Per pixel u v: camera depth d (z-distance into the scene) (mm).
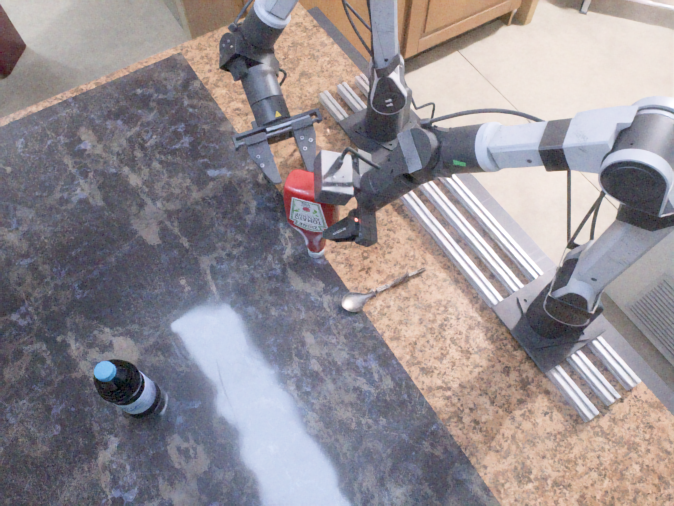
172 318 915
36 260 966
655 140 511
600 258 663
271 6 803
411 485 795
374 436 827
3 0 2365
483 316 919
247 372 872
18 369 874
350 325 910
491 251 954
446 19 1982
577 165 565
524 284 947
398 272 957
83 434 827
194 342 896
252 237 989
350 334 903
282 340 897
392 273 956
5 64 2122
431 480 798
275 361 881
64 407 846
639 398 855
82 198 1028
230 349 890
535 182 1916
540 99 2099
